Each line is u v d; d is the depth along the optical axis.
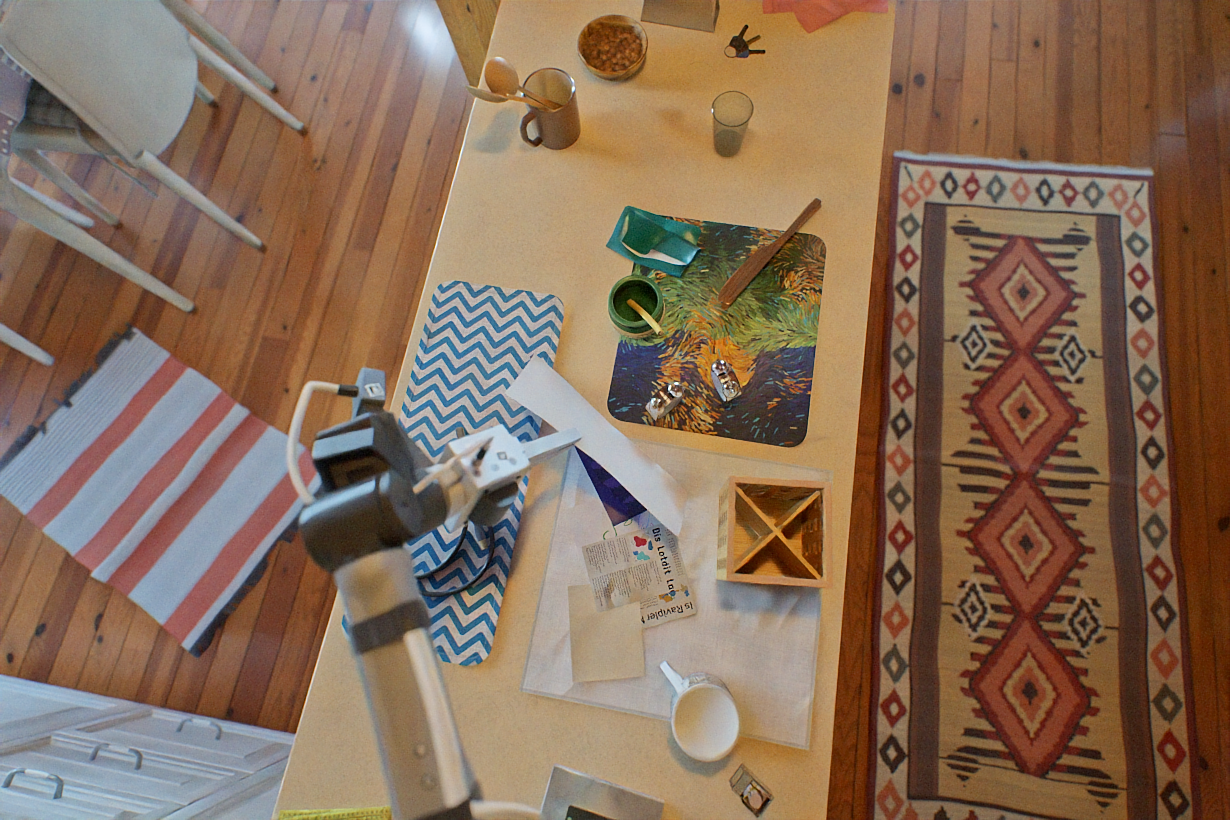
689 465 0.902
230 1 2.331
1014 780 1.564
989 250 1.929
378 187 2.100
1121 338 1.837
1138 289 1.872
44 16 1.314
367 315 1.982
